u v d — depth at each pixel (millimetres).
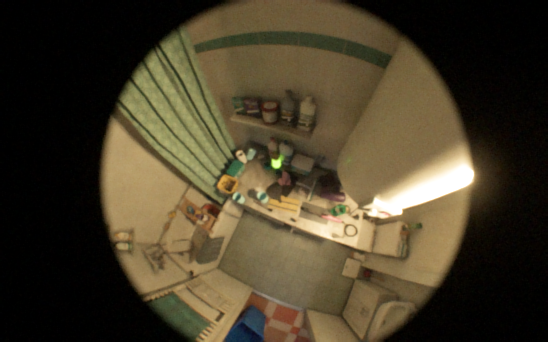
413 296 603
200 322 414
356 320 823
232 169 968
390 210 365
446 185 168
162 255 780
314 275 1391
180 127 509
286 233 1651
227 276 1294
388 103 214
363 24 211
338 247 1555
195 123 593
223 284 1076
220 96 765
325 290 1289
